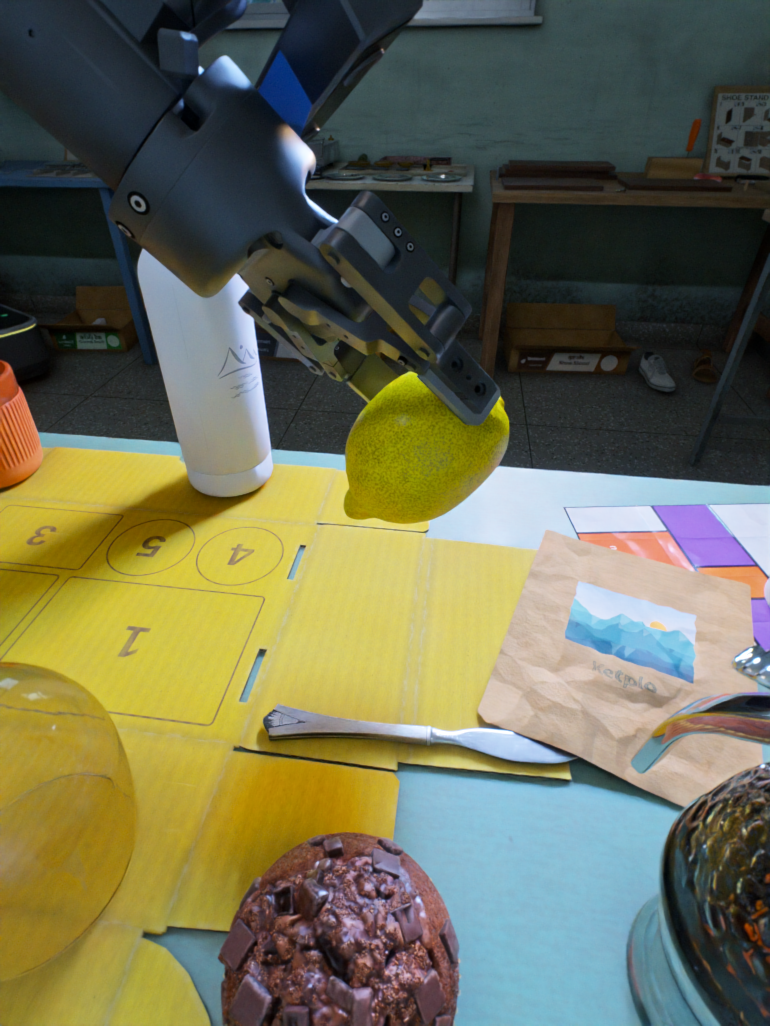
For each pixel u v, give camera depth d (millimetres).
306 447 2011
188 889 236
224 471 436
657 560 403
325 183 2026
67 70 182
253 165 199
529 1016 206
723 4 2082
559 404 2282
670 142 2349
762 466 1908
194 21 188
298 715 294
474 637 344
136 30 184
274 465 500
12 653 334
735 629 349
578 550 410
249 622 353
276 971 171
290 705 306
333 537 420
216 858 245
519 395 2349
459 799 268
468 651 335
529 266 2712
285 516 441
